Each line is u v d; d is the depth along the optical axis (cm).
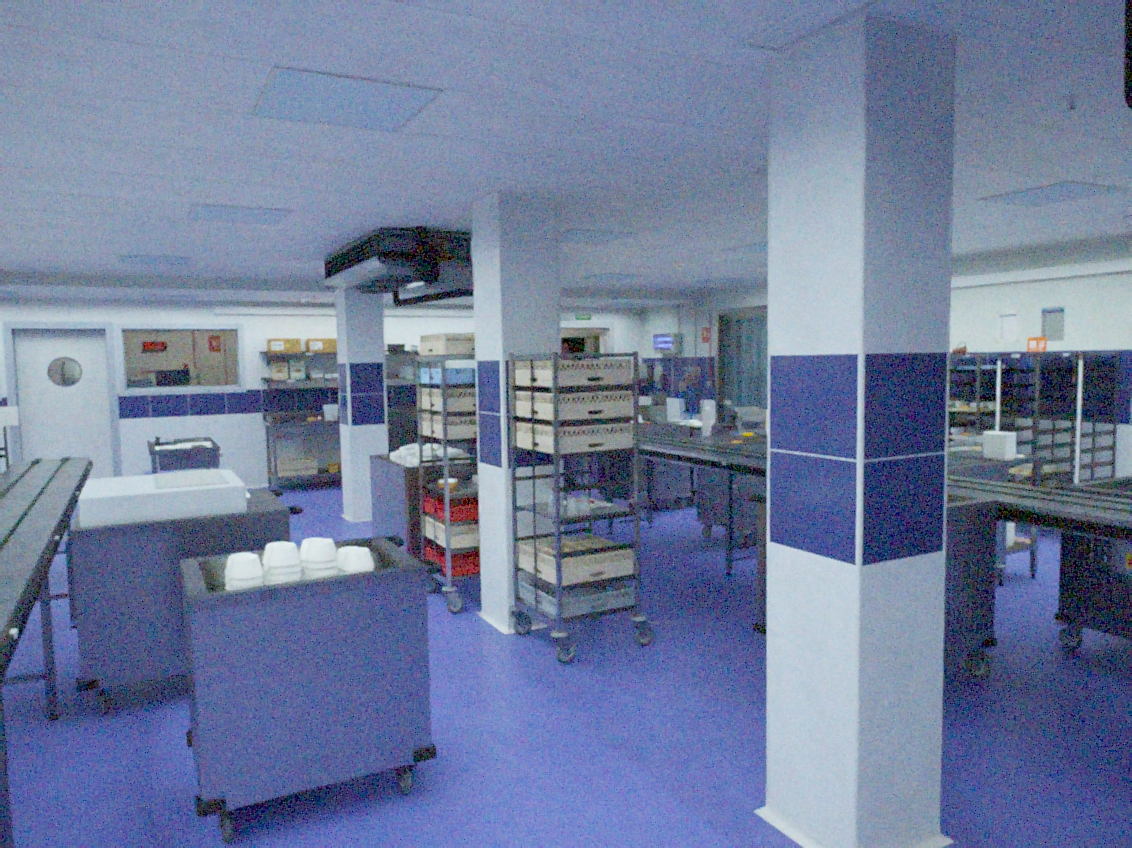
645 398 1366.5
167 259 751.0
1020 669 422.2
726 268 916.6
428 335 543.4
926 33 248.5
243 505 405.1
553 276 494.2
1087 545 432.2
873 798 259.3
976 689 398.2
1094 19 243.8
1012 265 786.7
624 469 845.2
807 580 269.5
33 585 294.4
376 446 853.5
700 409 1234.1
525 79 287.3
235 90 293.5
